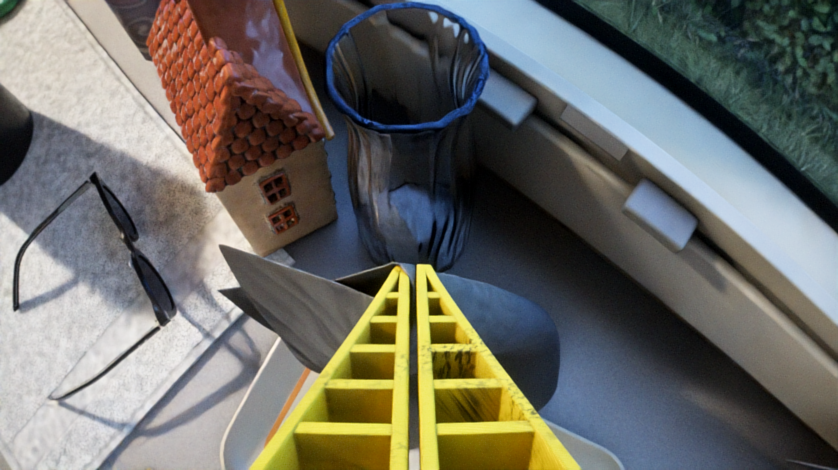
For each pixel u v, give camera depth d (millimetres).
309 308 197
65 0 477
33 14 467
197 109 253
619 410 357
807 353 255
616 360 368
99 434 339
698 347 370
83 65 441
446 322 118
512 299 259
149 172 404
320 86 434
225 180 265
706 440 349
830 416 282
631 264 335
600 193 295
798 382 284
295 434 80
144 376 355
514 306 256
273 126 256
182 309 371
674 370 365
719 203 250
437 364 106
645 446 349
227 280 378
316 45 397
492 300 225
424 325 115
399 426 82
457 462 83
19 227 389
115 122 420
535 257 391
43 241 385
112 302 371
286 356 358
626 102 283
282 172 291
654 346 371
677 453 347
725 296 280
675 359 368
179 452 343
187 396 356
